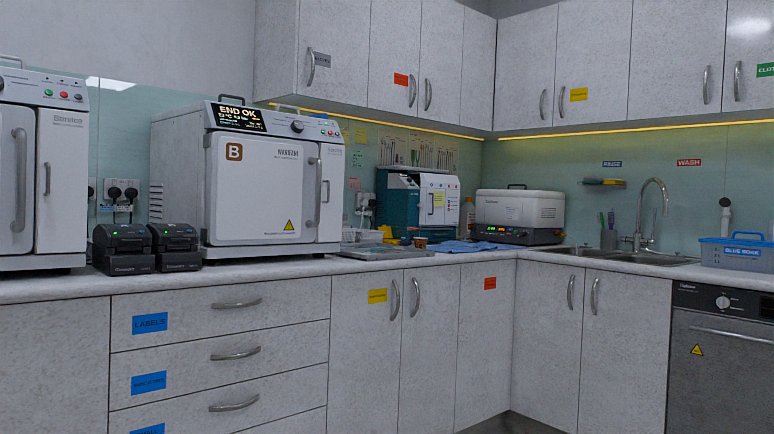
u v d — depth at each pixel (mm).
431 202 2508
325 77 2020
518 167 3035
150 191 1832
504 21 2717
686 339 1843
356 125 2545
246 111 1563
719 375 1765
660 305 1907
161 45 1911
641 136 2513
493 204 2762
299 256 1815
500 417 2464
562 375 2198
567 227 2799
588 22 2370
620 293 2018
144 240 1327
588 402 2111
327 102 2088
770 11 1856
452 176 2641
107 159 1802
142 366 1281
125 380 1255
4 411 1095
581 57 2393
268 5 2069
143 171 1884
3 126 1121
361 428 1782
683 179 2371
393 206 2515
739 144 2208
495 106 2755
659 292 1910
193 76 1997
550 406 2239
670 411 1880
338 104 2124
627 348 1995
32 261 1174
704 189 2306
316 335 1634
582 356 2132
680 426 1854
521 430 2420
